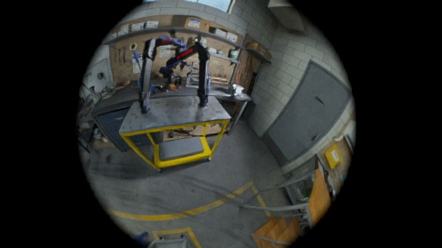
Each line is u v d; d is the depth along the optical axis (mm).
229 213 649
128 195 383
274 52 1023
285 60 898
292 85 958
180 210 567
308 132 806
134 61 523
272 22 536
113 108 363
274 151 1494
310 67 521
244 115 2105
